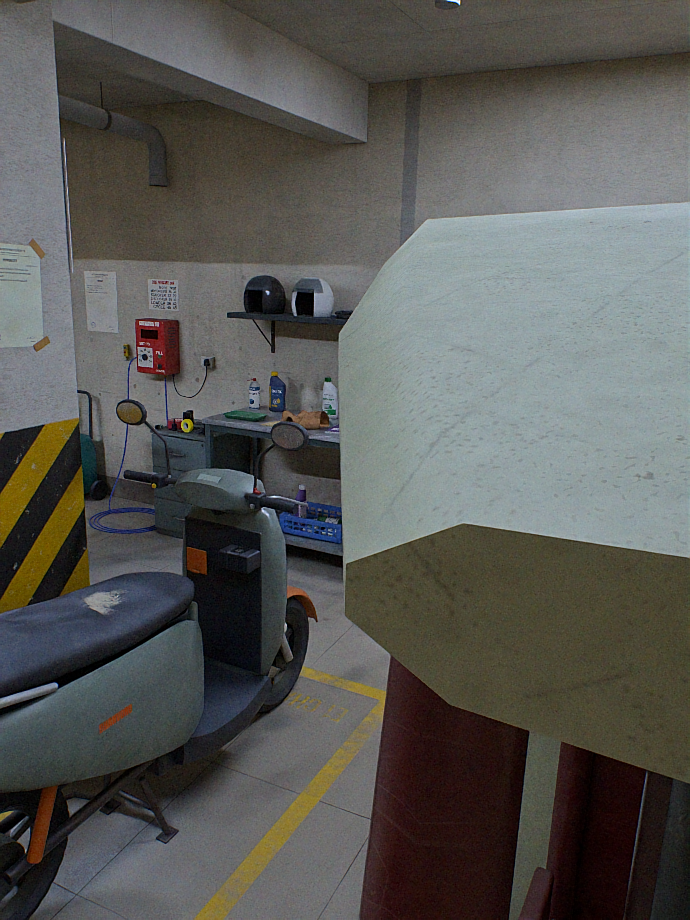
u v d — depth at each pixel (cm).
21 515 228.9
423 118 386.0
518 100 362.7
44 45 212.8
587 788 89.9
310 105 347.1
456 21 295.9
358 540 7.8
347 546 7.9
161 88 420.5
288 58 325.9
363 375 11.6
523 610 6.8
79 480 248.1
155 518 474.8
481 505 7.1
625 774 89.0
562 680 6.8
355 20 298.2
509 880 17.3
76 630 180.7
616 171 349.3
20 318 218.3
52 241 224.8
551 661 6.8
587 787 89.9
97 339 526.5
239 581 247.1
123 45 241.9
